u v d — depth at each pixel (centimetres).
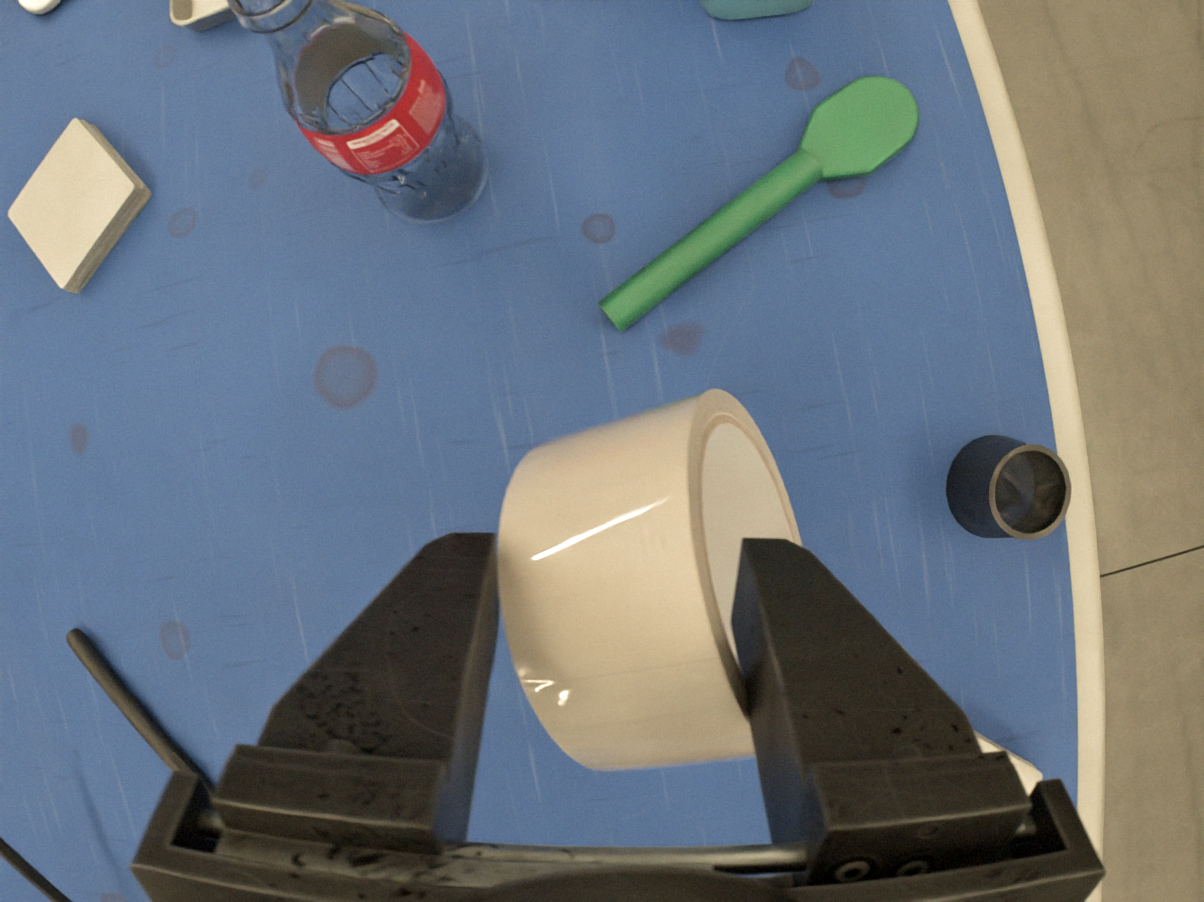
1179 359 111.6
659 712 16.9
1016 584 32.8
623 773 34.3
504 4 34.8
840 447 33.6
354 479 35.4
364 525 35.3
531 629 17.6
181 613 36.2
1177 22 111.0
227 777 10.7
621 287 33.0
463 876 10.3
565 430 34.6
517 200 34.8
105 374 36.6
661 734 17.3
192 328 36.1
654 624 16.3
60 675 37.0
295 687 13.5
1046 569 32.7
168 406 36.2
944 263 33.1
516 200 34.8
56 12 37.3
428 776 11.1
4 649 37.4
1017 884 9.7
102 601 36.6
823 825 10.5
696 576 16.0
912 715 13.1
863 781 11.1
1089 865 9.8
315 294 35.6
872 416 33.4
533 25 34.7
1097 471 113.1
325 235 35.5
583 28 34.5
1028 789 31.1
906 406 33.3
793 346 33.7
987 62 33.1
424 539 35.1
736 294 33.9
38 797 37.3
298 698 13.2
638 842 34.2
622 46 34.4
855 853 10.7
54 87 37.2
